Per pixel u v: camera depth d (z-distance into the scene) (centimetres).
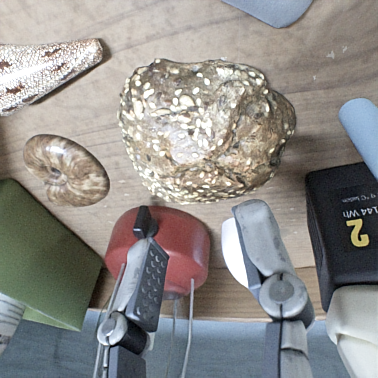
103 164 21.4
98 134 18.9
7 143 20.9
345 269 12.9
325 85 13.5
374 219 13.8
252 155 14.4
